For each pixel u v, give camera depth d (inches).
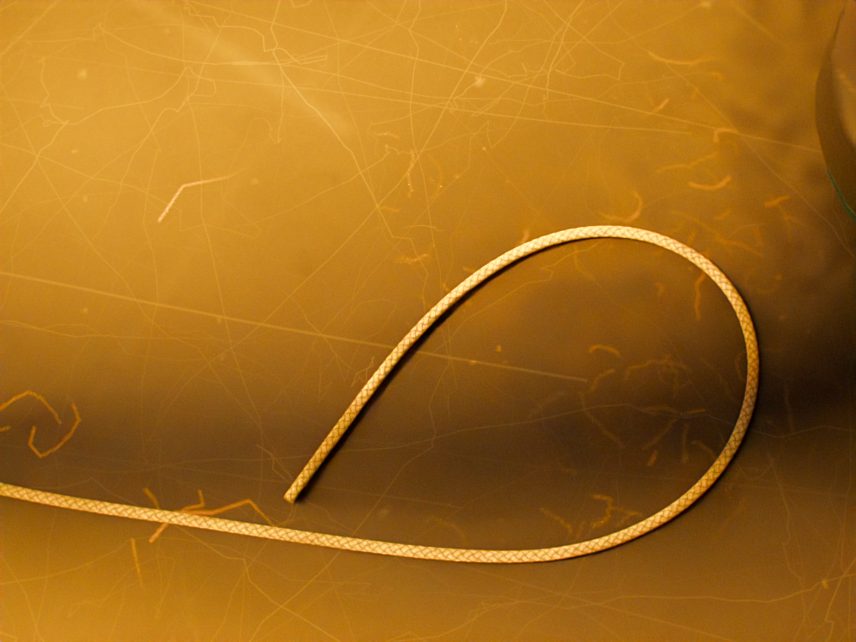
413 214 15.59
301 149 15.90
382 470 14.48
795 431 14.64
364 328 15.08
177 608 13.94
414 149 15.90
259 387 14.83
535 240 15.33
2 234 15.50
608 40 16.46
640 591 14.01
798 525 14.26
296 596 13.99
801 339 15.03
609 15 16.59
